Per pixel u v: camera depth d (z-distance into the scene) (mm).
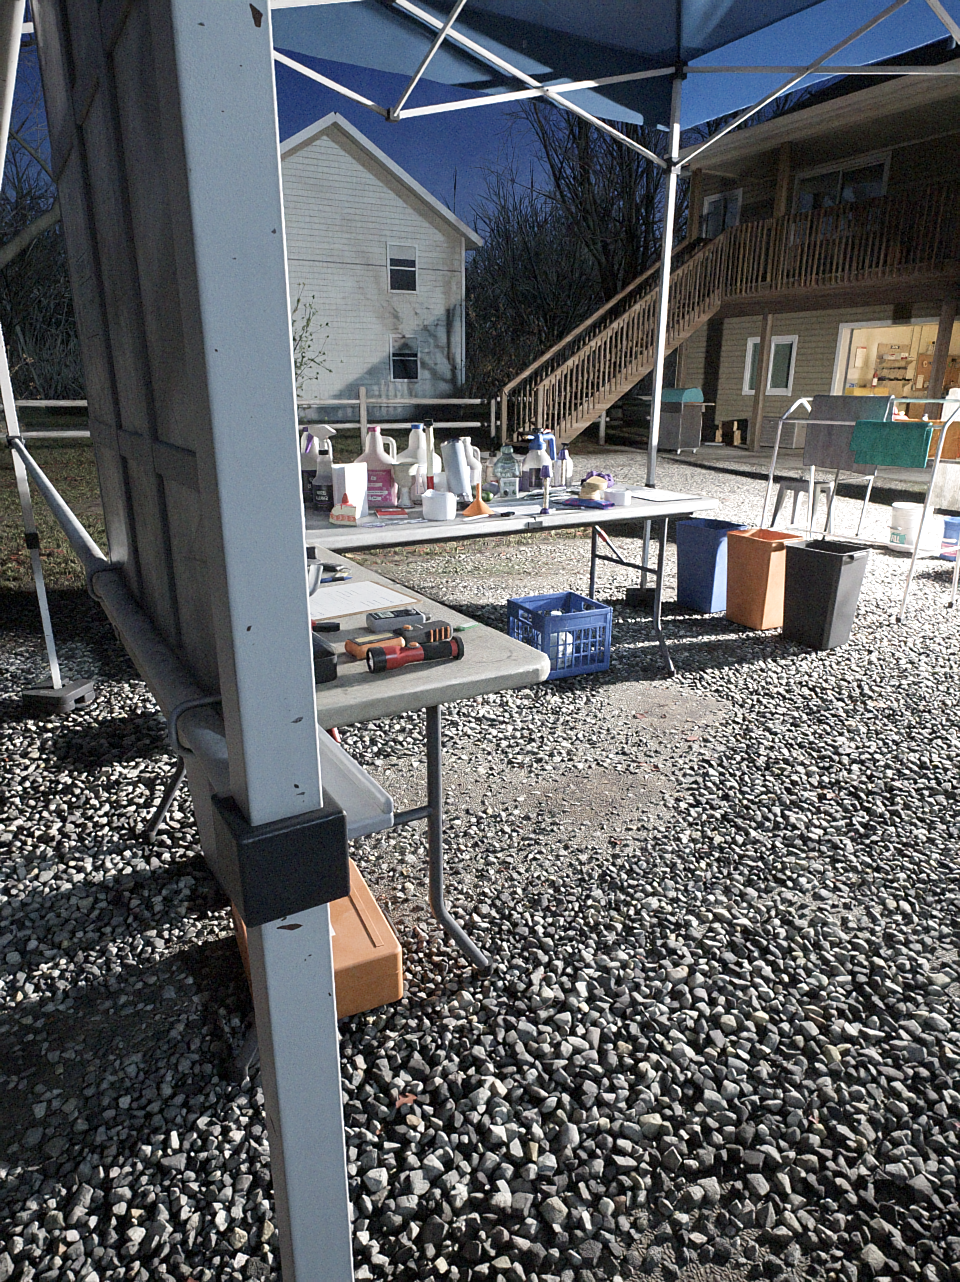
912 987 1652
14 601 4540
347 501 2570
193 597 513
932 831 2218
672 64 3699
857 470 4441
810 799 2394
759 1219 1194
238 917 1663
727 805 2360
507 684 1296
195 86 252
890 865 2066
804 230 15118
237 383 282
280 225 275
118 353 617
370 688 1202
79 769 2572
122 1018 1564
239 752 328
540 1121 1362
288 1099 380
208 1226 1180
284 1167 392
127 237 493
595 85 3507
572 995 1631
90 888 1959
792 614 3810
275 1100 383
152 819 2142
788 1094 1394
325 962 370
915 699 3161
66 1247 1154
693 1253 1144
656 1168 1278
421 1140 1318
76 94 570
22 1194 1229
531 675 1317
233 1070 1400
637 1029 1548
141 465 608
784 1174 1264
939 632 4018
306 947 362
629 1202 1221
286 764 332
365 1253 1145
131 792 2441
